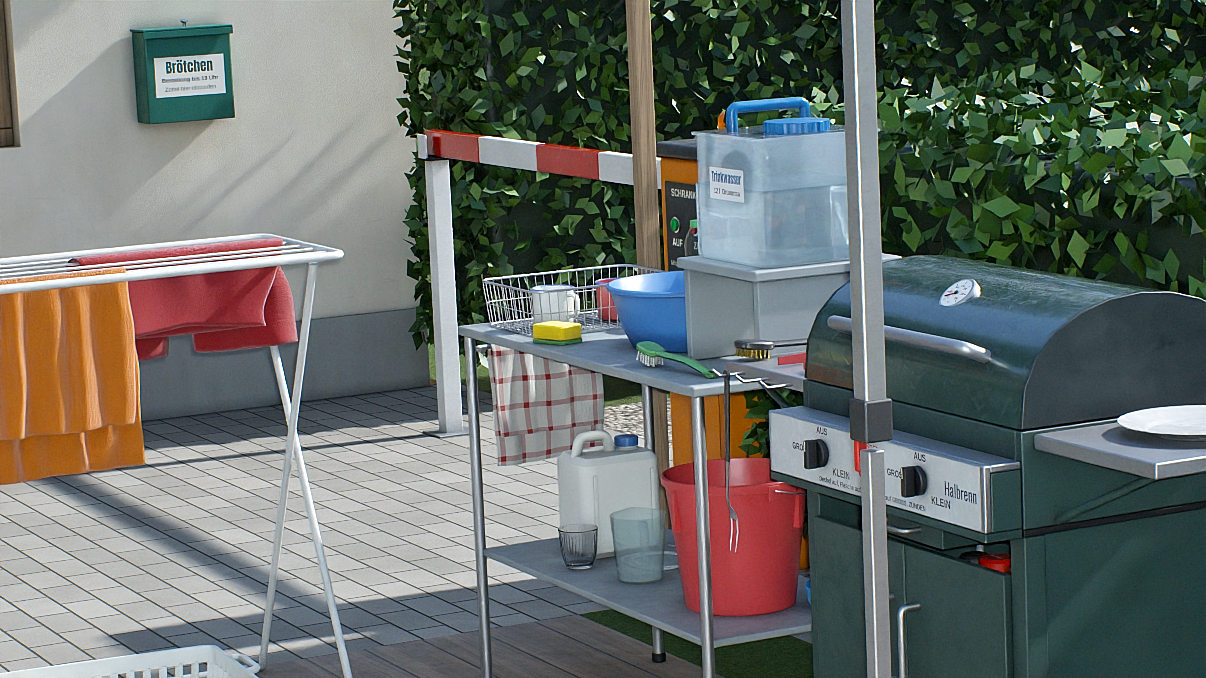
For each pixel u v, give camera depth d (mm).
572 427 6820
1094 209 6179
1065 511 4792
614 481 6516
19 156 10136
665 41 10484
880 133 6747
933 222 6753
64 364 6280
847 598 5241
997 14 11050
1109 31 11300
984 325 4908
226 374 10528
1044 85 7432
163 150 10355
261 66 10478
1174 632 4920
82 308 6275
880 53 10853
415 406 10465
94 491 9215
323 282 10667
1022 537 4769
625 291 6106
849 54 3895
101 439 6361
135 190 10326
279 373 6755
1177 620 4920
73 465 6327
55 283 6178
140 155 10321
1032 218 6343
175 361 10440
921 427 4995
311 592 7754
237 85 10447
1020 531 4758
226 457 9674
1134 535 4864
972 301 5004
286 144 10550
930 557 4989
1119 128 6352
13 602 7794
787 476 5263
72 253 6664
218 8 10387
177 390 10455
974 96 7039
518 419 6761
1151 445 4612
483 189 10158
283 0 10487
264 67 10483
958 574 4920
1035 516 4768
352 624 7396
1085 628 4841
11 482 6269
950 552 5481
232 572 8025
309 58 10553
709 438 7655
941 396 4940
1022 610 4788
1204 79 7407
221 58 10274
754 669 6808
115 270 6311
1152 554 4884
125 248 6716
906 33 10907
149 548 8369
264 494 9049
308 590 7778
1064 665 4830
